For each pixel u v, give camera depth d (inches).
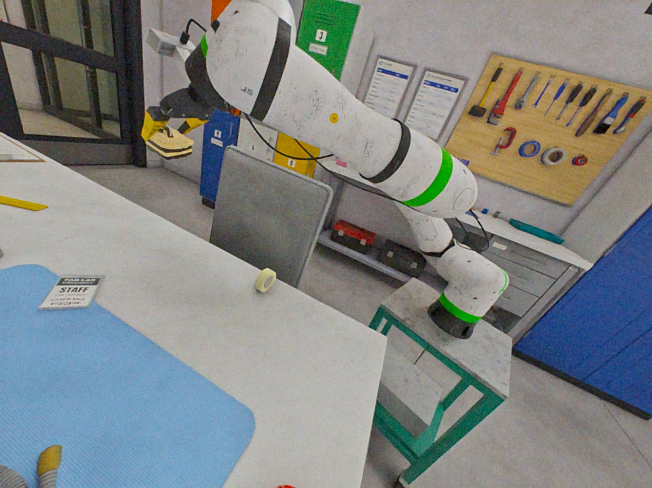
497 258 61.86
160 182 108.12
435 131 76.49
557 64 62.08
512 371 67.73
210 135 86.63
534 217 74.52
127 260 20.75
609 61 58.72
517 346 71.11
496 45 65.08
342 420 14.58
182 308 18.15
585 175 66.55
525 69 64.05
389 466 38.43
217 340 16.72
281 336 18.65
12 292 15.19
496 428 50.30
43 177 28.30
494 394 24.96
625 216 55.68
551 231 74.10
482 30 65.13
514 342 71.81
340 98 12.84
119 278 18.82
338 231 87.30
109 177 97.26
